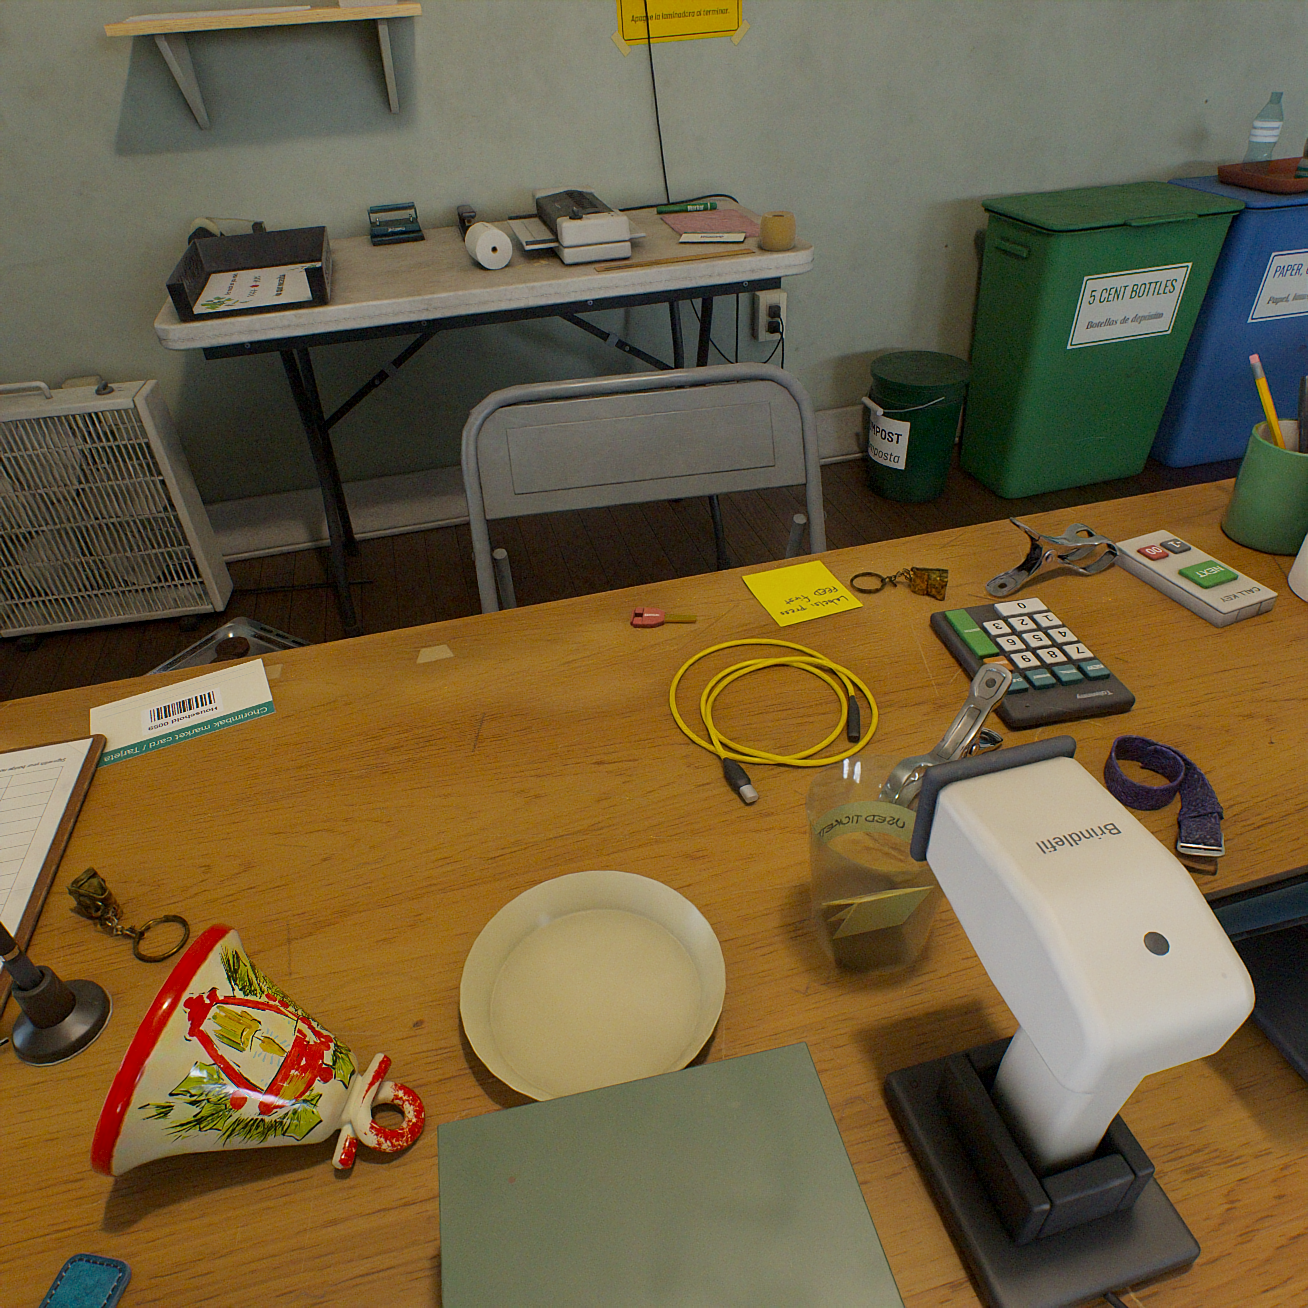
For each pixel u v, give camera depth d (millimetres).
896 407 2317
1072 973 289
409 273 1741
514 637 748
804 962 494
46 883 552
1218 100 2371
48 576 2016
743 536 2356
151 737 666
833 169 2222
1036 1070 348
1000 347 2308
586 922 517
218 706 691
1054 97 2259
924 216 2348
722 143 2124
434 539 2416
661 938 506
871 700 659
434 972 499
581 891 522
